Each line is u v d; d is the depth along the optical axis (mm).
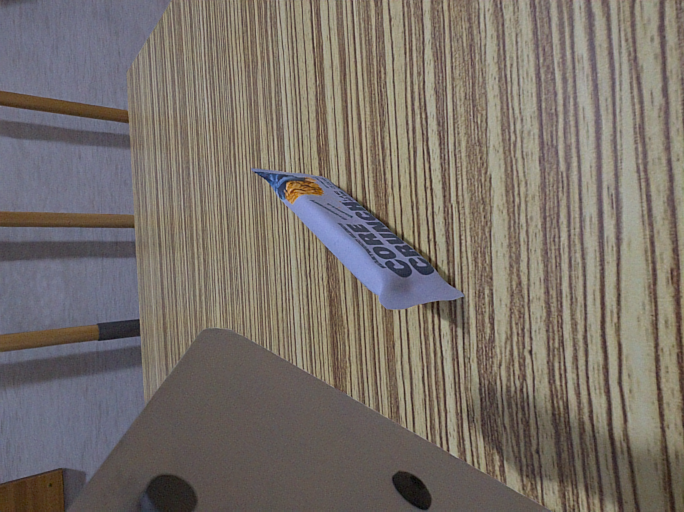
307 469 52
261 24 424
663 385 181
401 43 285
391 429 76
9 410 940
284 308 410
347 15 325
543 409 221
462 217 254
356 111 322
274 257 421
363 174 318
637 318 187
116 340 1067
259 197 439
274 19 405
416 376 286
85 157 1049
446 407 268
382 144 302
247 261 465
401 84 286
